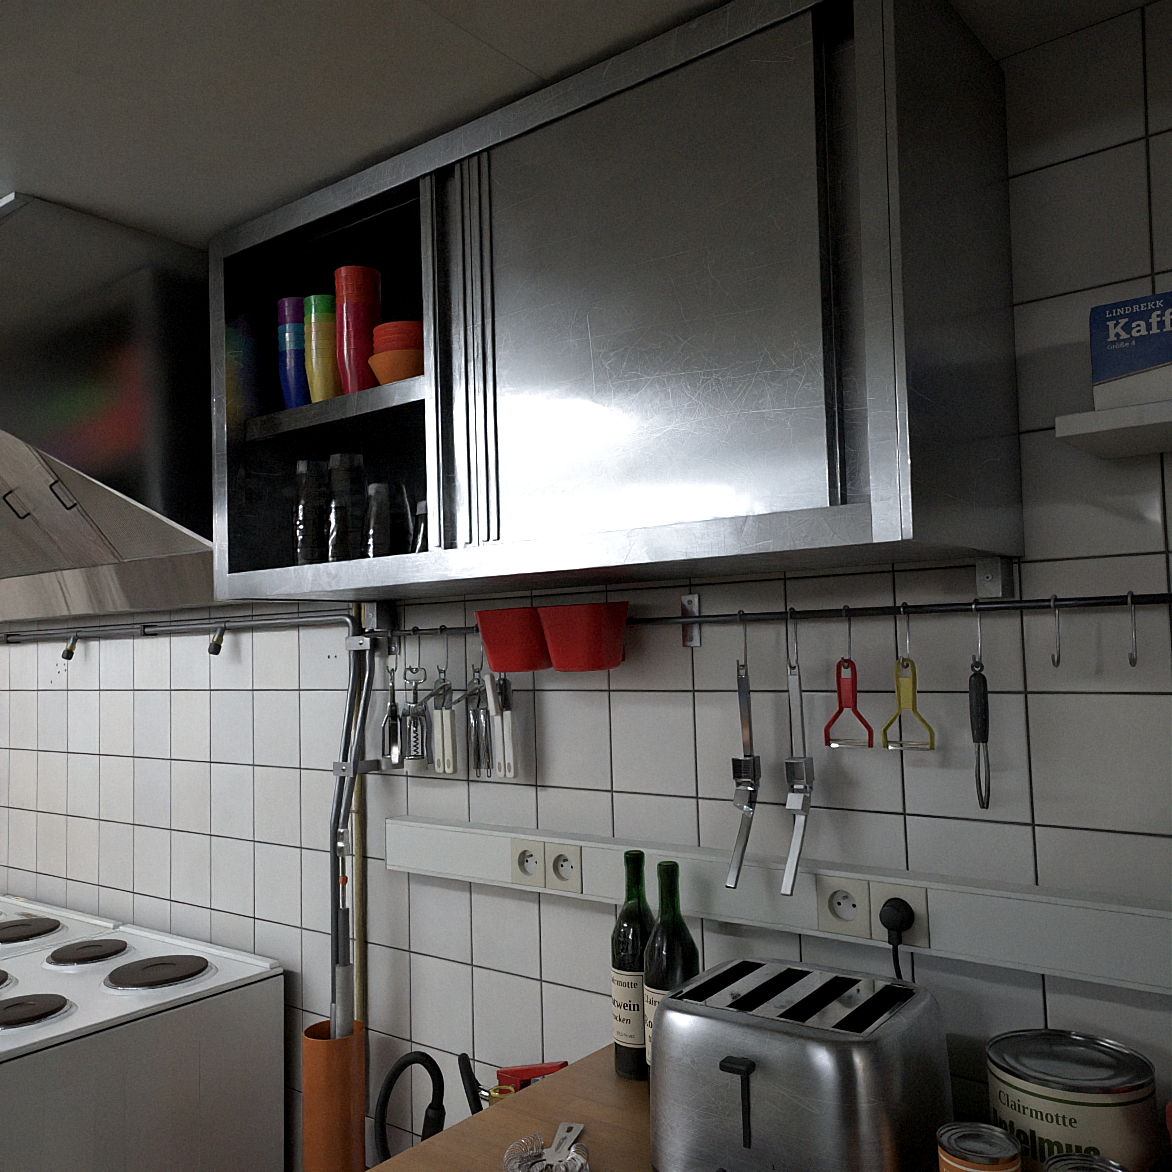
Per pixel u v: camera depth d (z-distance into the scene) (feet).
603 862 5.459
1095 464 4.232
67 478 7.525
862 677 4.800
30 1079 5.877
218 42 4.224
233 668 7.783
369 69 4.431
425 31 4.169
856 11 3.628
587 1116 4.515
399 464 6.715
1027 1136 3.598
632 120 4.221
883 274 3.540
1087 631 4.234
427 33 4.183
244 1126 6.860
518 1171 4.007
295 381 6.011
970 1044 4.478
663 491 4.084
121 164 5.228
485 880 5.960
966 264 3.998
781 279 3.796
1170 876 4.043
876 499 3.533
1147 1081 3.554
